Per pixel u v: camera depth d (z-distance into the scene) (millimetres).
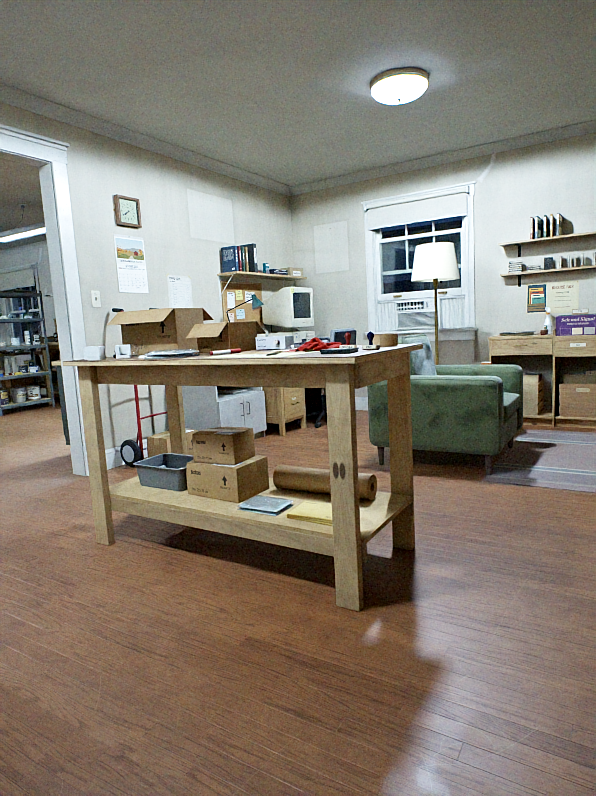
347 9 2512
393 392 2142
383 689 1387
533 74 3319
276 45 2800
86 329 3643
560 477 3027
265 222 5419
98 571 2173
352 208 5437
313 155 4678
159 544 2413
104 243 3753
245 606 1836
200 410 4163
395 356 1958
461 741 1204
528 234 4614
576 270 4461
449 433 3173
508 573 1963
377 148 4586
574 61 3175
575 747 1169
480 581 1916
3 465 4106
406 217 5108
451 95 3566
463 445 3139
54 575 2160
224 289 4795
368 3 2474
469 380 3084
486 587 1871
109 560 2272
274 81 3213
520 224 4636
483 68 3198
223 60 2925
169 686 1446
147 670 1520
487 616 1693
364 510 2027
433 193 4907
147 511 2309
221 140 4173
